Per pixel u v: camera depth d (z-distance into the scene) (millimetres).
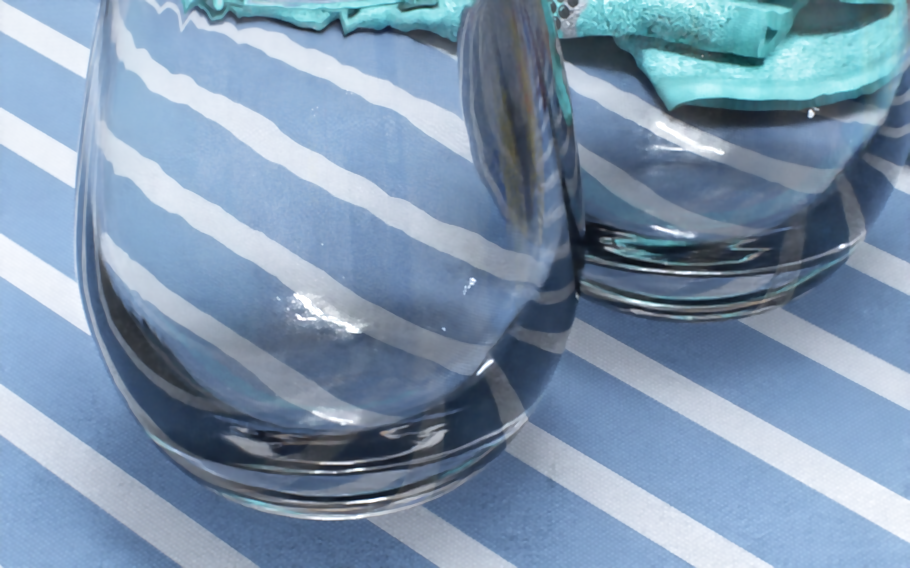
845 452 443
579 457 442
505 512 429
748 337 474
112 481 436
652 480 436
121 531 424
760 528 425
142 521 426
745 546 421
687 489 434
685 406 455
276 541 422
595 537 423
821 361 467
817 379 462
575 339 473
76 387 459
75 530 424
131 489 434
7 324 477
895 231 506
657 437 447
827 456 442
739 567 416
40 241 502
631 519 427
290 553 419
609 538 423
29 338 473
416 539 422
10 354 468
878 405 455
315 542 422
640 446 445
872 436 447
